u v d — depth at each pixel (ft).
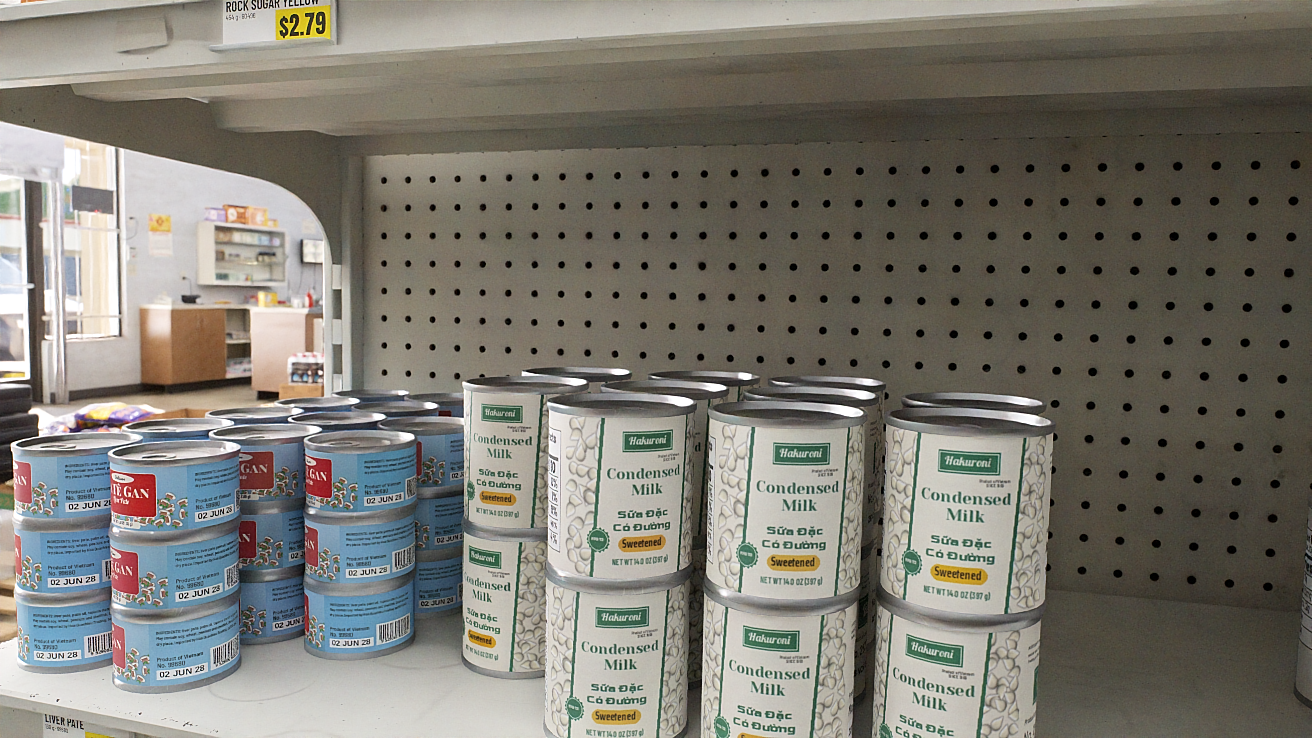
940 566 1.305
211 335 33.008
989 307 2.396
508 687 1.703
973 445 1.278
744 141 2.472
